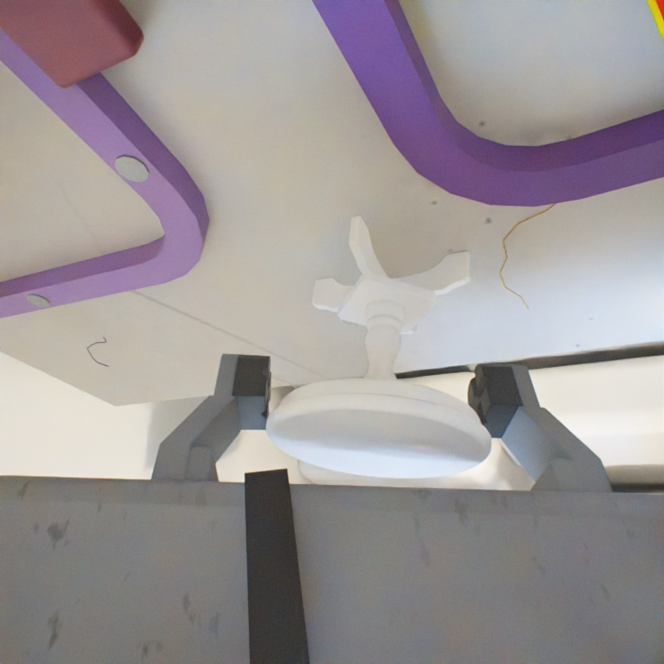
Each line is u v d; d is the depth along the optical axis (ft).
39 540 0.355
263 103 0.422
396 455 0.500
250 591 0.324
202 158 0.480
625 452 1.306
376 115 0.420
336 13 0.324
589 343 0.686
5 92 0.441
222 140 0.459
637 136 0.388
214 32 0.375
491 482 1.365
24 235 0.617
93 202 0.551
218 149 0.469
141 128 0.447
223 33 0.374
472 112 0.408
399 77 0.357
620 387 1.222
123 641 0.318
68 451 1.273
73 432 1.292
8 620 0.323
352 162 0.465
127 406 1.446
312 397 0.423
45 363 0.959
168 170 0.472
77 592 0.335
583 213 0.487
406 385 0.420
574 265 0.553
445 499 0.392
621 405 1.203
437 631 0.331
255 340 0.785
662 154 0.387
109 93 0.419
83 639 0.318
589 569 0.361
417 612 0.338
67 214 0.574
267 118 0.434
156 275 0.606
